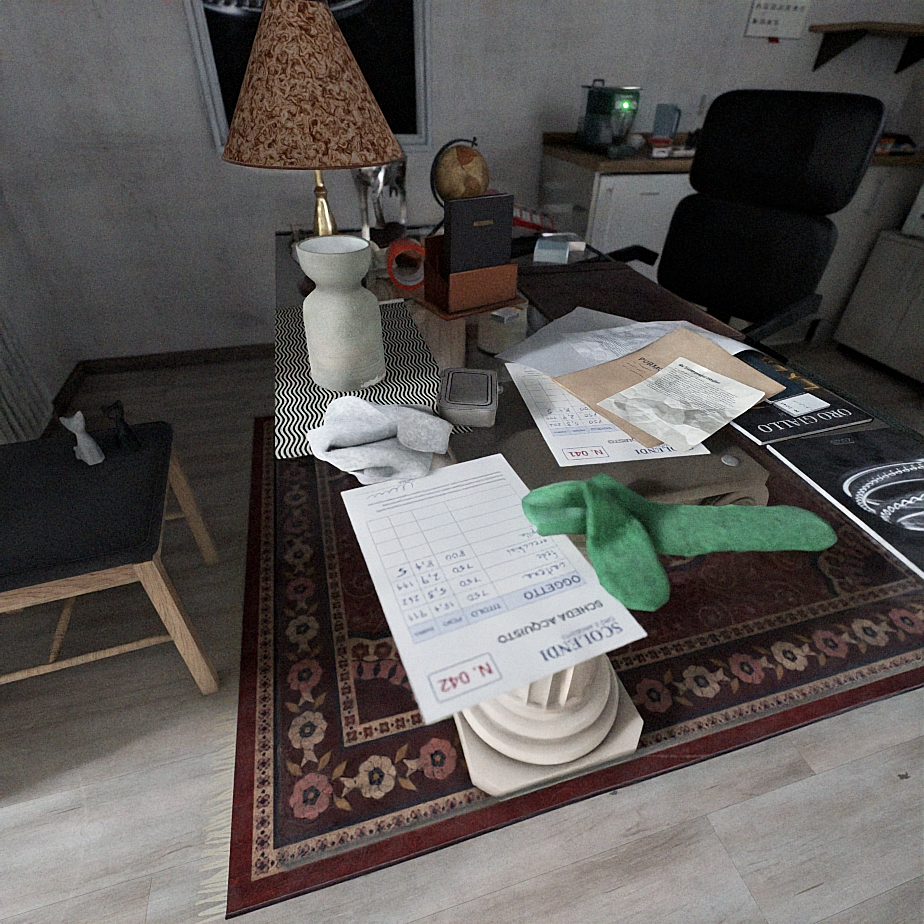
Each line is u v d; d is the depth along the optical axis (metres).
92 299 2.255
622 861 0.969
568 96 2.321
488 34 2.112
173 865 0.950
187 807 1.024
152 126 1.984
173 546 1.576
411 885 0.934
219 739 1.127
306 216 2.303
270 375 2.459
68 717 1.159
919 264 2.340
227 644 1.314
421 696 0.421
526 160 2.424
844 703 1.218
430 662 0.446
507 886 0.936
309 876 0.936
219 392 2.322
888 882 0.953
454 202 0.967
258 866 0.946
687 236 1.652
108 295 2.263
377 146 0.956
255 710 1.175
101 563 0.915
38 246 2.097
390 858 0.960
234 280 2.369
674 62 2.362
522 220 1.559
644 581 0.511
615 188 2.036
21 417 1.640
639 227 2.202
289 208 2.267
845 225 2.480
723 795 1.062
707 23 2.309
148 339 2.410
